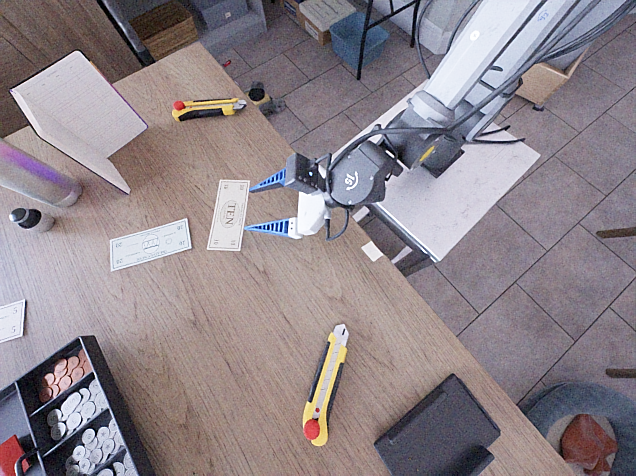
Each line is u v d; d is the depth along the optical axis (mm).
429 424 369
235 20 1694
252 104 594
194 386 405
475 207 489
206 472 368
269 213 501
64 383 374
